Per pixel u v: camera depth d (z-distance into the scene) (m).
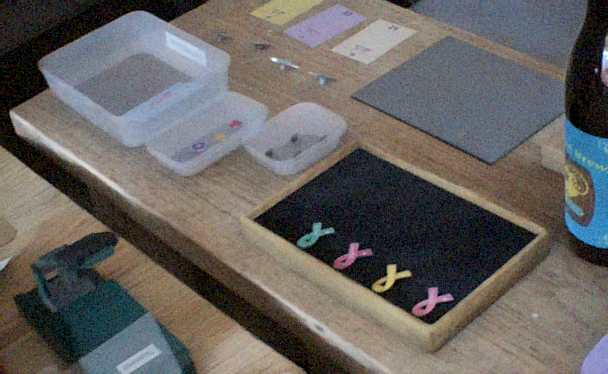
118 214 1.102
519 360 0.719
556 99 0.947
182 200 0.918
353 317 0.777
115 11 2.945
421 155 0.917
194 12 1.188
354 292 0.773
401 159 0.879
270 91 1.033
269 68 1.067
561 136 0.871
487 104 0.956
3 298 0.851
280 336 1.862
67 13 2.940
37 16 2.880
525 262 0.774
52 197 0.951
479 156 0.898
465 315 0.744
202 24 1.163
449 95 0.977
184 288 0.829
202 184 0.932
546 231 0.783
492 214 0.817
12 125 2.554
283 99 1.019
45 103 1.084
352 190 0.867
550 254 0.796
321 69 1.051
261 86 1.043
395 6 1.129
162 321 0.803
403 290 0.767
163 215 0.906
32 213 0.937
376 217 0.836
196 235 0.878
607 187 0.730
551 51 2.004
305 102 1.009
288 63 1.056
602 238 0.757
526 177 0.872
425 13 2.186
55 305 0.791
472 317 0.752
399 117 0.961
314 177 0.889
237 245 0.860
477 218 0.816
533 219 0.830
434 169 0.899
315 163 0.931
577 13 2.102
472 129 0.930
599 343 0.613
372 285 0.776
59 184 2.326
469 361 0.726
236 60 1.090
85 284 0.806
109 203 1.106
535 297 0.763
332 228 0.833
